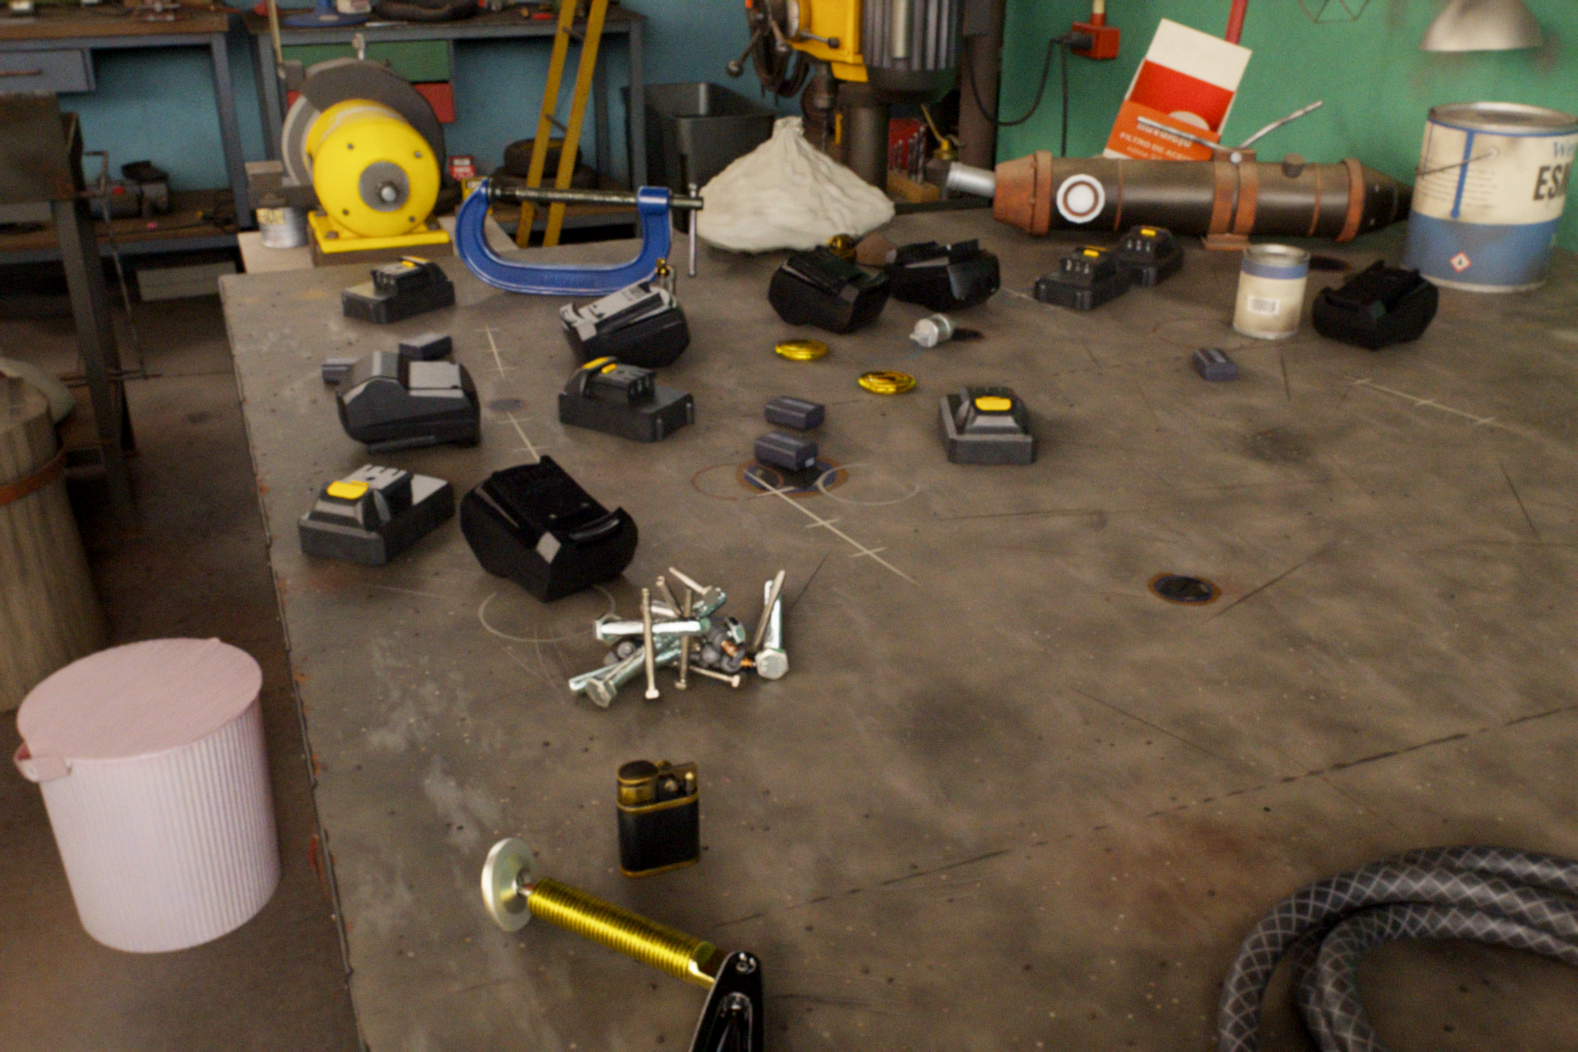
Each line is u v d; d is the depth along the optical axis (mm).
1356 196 1870
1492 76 2044
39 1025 1967
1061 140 3073
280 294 1703
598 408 1318
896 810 823
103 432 3218
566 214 5153
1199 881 770
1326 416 1379
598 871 773
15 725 2614
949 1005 688
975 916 744
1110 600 1048
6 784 2455
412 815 815
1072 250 1909
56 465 2671
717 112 5665
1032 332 1599
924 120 6132
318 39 4638
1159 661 972
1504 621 1026
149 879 2037
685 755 870
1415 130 2186
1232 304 1700
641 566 1089
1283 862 785
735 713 911
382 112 1925
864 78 2773
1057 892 761
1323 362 1519
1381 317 1524
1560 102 1949
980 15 2633
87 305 3105
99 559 3199
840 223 1864
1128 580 1076
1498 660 977
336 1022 1977
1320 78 2351
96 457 3198
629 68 5059
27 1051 1925
